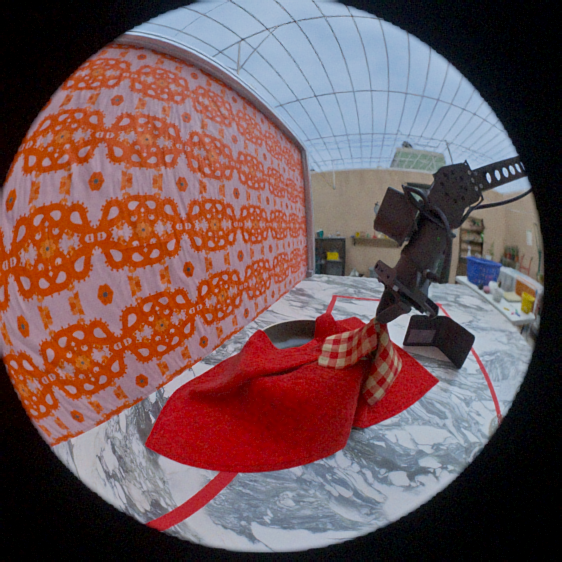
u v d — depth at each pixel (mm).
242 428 195
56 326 100
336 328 360
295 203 847
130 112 143
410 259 173
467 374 137
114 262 200
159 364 270
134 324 232
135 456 93
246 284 524
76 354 125
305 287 872
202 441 162
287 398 196
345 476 90
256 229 552
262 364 255
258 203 550
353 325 470
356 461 110
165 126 222
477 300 374
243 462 133
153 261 266
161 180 254
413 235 176
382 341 205
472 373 127
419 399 167
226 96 333
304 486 90
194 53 141
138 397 212
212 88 280
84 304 152
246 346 311
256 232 553
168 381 283
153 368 256
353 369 220
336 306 622
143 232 242
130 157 186
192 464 116
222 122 352
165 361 283
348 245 3129
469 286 776
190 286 345
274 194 643
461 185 88
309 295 759
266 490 88
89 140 103
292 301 708
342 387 195
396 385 221
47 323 85
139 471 68
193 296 353
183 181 298
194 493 67
